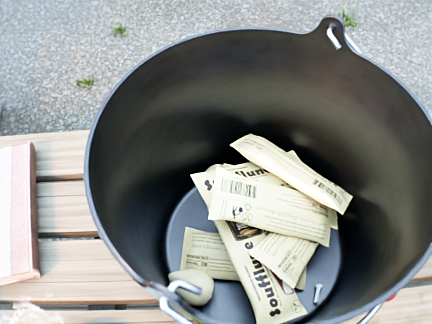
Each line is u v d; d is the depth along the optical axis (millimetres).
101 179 379
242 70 495
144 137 466
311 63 474
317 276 510
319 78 480
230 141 575
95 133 374
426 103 1730
